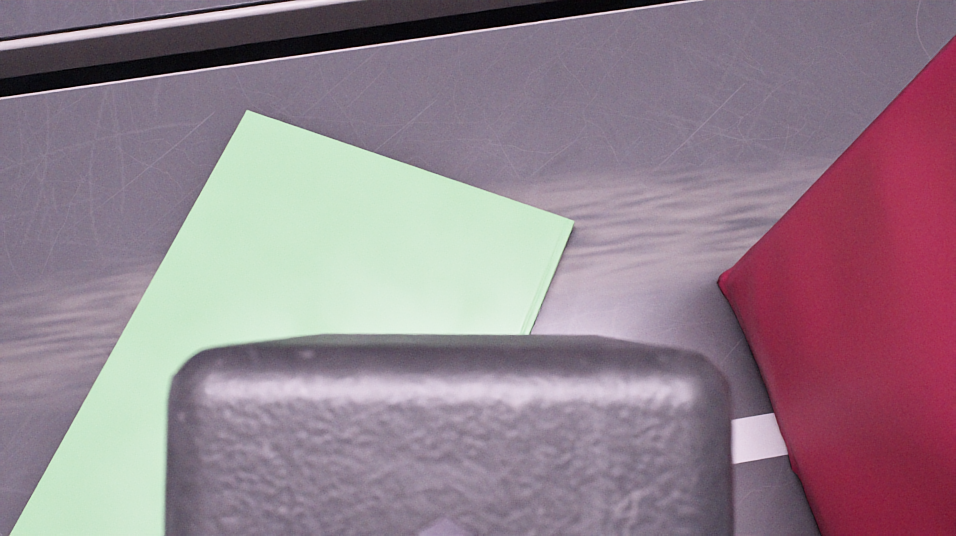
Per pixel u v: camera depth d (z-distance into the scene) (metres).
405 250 0.378
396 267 0.375
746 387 0.364
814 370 0.296
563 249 0.377
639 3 0.540
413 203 0.385
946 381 0.219
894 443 0.257
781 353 0.324
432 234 0.380
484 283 0.372
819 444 0.315
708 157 0.400
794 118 0.405
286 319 0.368
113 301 0.384
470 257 0.376
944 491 0.237
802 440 0.330
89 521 0.343
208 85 0.419
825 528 0.330
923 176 0.209
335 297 0.371
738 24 0.423
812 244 0.277
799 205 0.279
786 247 0.295
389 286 0.372
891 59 0.414
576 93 0.413
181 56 0.521
